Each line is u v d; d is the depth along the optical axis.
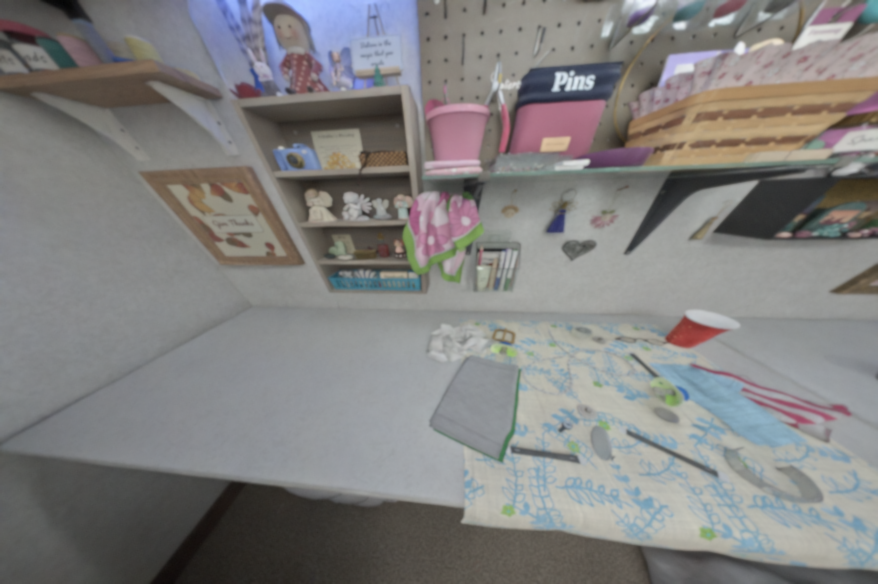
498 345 0.462
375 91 0.289
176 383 0.433
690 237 0.461
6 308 0.340
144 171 0.445
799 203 0.335
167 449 0.317
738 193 0.397
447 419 0.336
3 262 0.336
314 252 0.490
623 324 0.577
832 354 0.455
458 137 0.265
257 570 0.568
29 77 0.302
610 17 0.263
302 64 0.295
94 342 0.424
